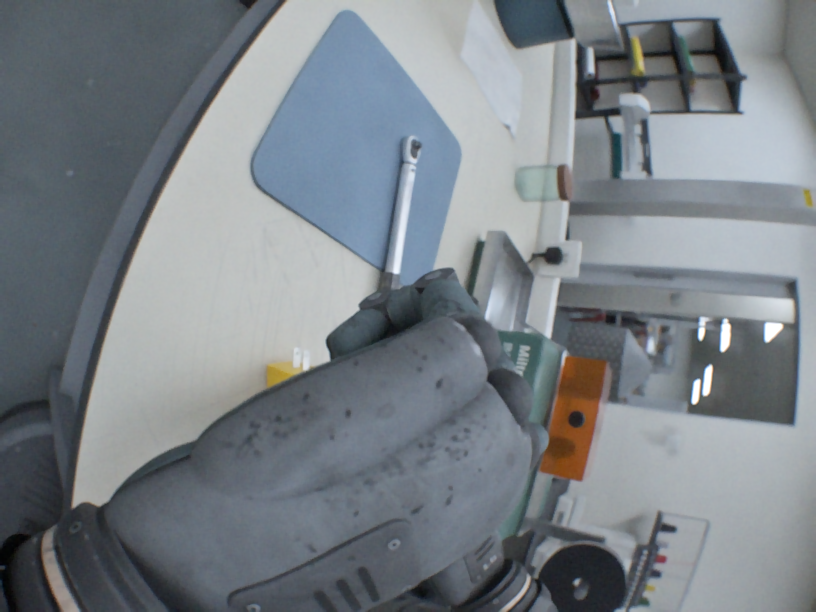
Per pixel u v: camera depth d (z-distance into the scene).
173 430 0.237
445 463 0.072
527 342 0.436
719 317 2.733
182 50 0.811
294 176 0.303
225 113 0.248
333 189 0.339
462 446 0.074
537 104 0.817
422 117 0.440
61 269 0.663
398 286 0.398
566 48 0.968
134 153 0.775
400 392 0.068
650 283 2.258
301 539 0.058
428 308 0.099
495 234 0.554
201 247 0.249
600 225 2.488
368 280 0.395
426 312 0.099
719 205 0.644
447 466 0.072
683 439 1.745
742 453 1.498
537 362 0.421
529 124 0.769
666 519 1.631
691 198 0.683
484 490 0.078
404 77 0.405
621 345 4.198
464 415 0.077
